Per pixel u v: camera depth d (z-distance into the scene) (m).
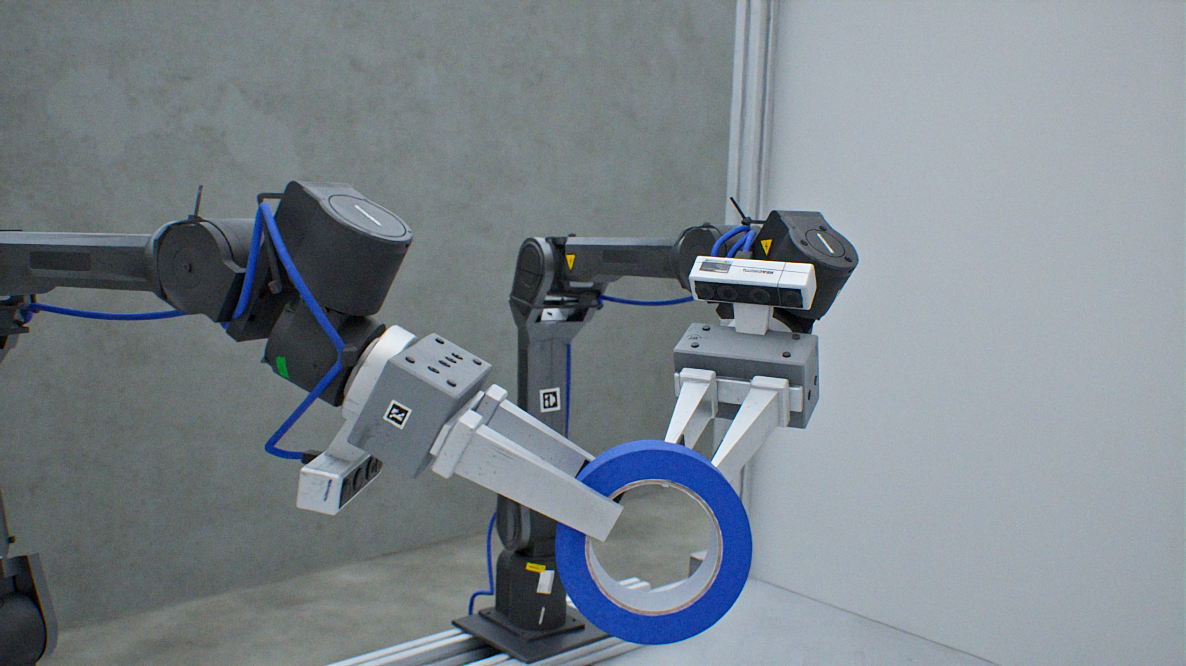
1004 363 1.268
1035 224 1.231
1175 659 1.150
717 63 4.634
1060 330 1.218
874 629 1.386
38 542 2.975
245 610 3.215
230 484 3.340
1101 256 1.181
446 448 0.639
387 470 3.728
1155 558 1.158
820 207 1.439
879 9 1.359
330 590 3.398
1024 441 1.256
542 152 4.032
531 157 3.999
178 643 2.970
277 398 3.414
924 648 1.333
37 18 2.822
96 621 3.094
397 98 3.583
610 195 4.295
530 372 1.212
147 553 3.187
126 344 3.075
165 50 3.053
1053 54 1.206
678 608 0.668
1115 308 1.173
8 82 2.793
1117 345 1.174
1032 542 1.256
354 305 0.656
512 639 1.221
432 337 0.719
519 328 1.223
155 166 3.072
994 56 1.255
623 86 4.274
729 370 0.826
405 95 3.603
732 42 4.684
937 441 1.336
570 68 4.077
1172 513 1.143
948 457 1.326
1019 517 1.265
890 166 1.361
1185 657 1.142
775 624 1.390
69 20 2.875
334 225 0.636
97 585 3.098
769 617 1.413
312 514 3.548
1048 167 1.217
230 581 3.377
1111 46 1.161
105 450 3.069
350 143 3.484
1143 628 1.172
